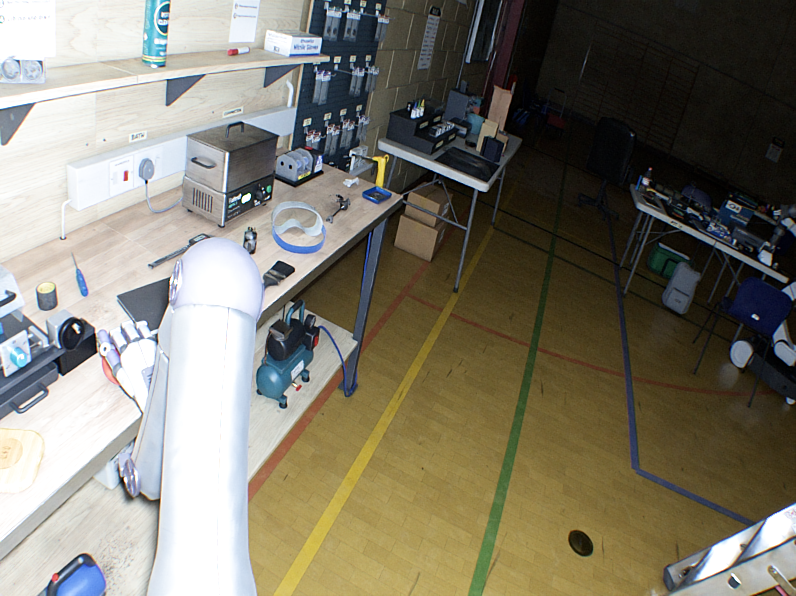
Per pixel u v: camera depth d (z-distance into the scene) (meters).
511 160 7.057
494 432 2.354
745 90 12.357
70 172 1.099
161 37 1.114
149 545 1.213
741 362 3.619
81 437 0.722
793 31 11.274
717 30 12.154
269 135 1.489
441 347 2.823
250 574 0.407
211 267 0.444
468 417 2.399
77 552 1.123
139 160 1.284
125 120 1.241
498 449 2.265
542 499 2.067
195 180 1.369
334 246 1.487
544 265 4.194
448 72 4.401
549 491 2.114
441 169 2.951
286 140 2.172
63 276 1.029
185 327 0.433
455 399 2.486
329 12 2.005
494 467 2.165
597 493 2.163
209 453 0.403
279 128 1.950
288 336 1.705
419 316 3.028
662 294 4.462
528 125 10.302
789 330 4.792
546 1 10.460
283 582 1.498
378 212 1.781
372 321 2.857
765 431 2.943
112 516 1.241
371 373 2.487
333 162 2.498
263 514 1.687
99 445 0.722
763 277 3.606
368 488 1.910
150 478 0.566
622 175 5.588
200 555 0.374
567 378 2.886
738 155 13.023
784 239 5.508
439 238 3.742
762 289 2.976
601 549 1.897
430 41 3.599
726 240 3.663
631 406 2.806
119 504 1.278
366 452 2.059
